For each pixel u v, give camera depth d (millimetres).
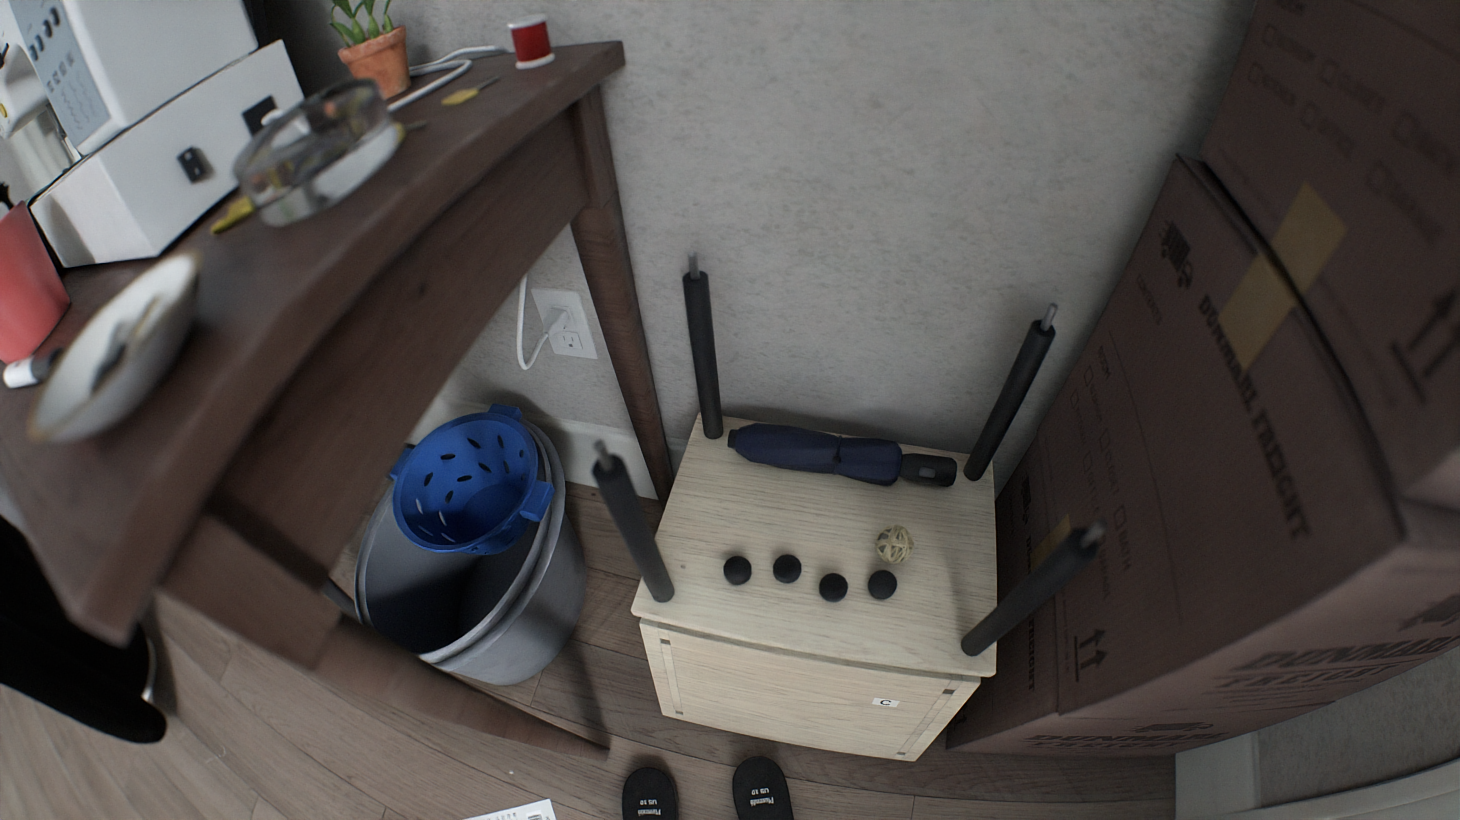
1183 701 323
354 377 230
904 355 594
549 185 377
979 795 628
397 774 638
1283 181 201
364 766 637
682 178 482
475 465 757
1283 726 424
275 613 178
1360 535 139
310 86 434
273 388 158
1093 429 442
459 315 308
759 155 448
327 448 218
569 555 770
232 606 154
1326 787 313
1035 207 420
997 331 536
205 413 129
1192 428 290
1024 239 447
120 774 495
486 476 771
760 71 387
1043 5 289
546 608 697
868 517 589
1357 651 211
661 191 497
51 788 391
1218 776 498
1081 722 426
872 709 580
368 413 244
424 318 276
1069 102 340
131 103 156
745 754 690
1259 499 214
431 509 694
